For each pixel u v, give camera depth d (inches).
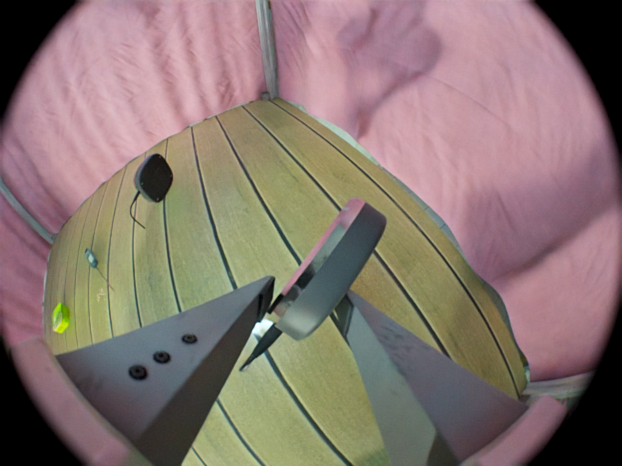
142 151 18.36
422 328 7.80
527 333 4.86
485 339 6.62
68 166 10.28
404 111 9.38
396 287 9.11
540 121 2.39
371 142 13.97
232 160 15.02
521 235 5.26
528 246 4.98
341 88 13.56
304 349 7.79
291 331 3.30
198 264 10.17
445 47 4.41
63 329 5.66
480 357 6.12
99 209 13.75
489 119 5.01
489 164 6.30
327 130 16.89
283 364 7.41
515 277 6.36
